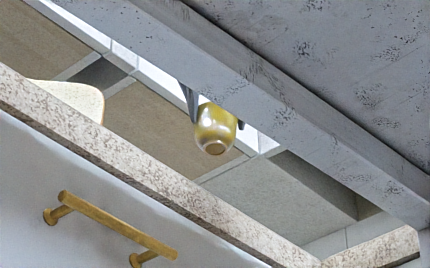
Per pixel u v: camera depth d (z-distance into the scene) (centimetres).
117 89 148.2
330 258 100.0
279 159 168.4
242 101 68.3
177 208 84.8
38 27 135.9
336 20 66.8
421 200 80.0
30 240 68.6
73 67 143.5
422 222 83.1
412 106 75.3
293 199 175.9
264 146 163.9
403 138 78.9
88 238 73.9
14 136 71.9
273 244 94.4
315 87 73.1
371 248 96.8
